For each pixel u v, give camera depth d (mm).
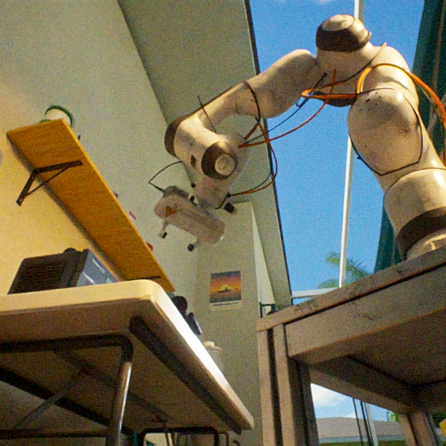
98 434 600
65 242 1466
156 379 975
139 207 2273
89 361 870
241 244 3531
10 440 1053
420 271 306
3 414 1039
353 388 449
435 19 1592
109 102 2064
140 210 2282
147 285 638
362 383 456
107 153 1947
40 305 658
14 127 1259
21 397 1115
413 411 550
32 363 894
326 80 833
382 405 519
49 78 1508
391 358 471
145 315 668
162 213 845
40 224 1330
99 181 1381
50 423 1223
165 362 783
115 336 714
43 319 688
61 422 1280
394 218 527
